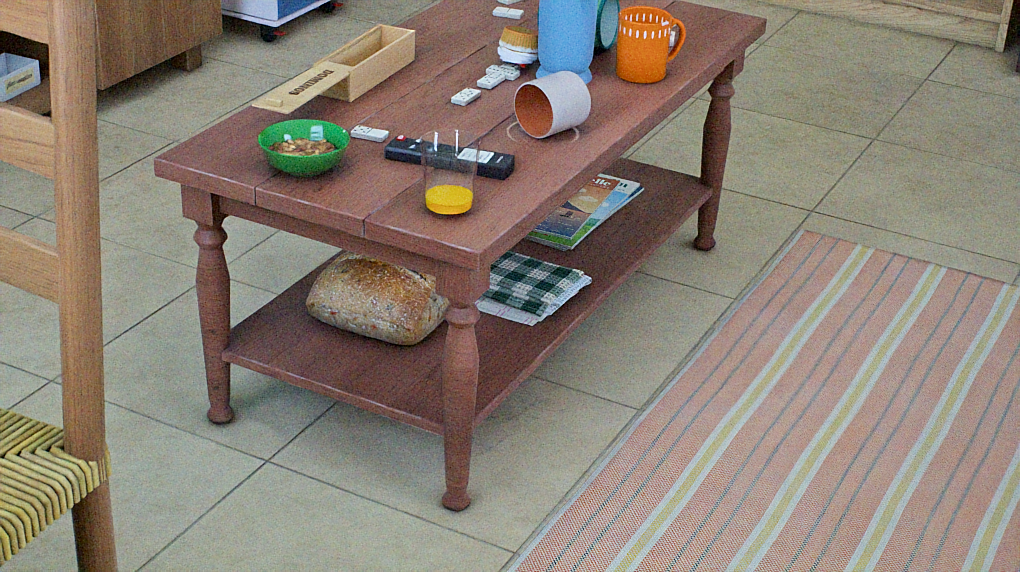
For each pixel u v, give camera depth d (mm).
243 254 2817
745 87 3587
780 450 2344
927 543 2165
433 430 2152
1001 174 3231
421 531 2151
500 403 2224
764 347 2597
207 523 2148
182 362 2496
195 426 2345
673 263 2844
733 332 2635
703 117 3428
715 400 2454
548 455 2316
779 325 2661
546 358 2548
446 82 2406
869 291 2775
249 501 2194
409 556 2104
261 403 2405
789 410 2438
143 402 2395
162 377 2456
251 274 2750
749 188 3128
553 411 2416
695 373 2520
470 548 2124
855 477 2292
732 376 2516
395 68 2429
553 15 2360
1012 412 2457
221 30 3545
